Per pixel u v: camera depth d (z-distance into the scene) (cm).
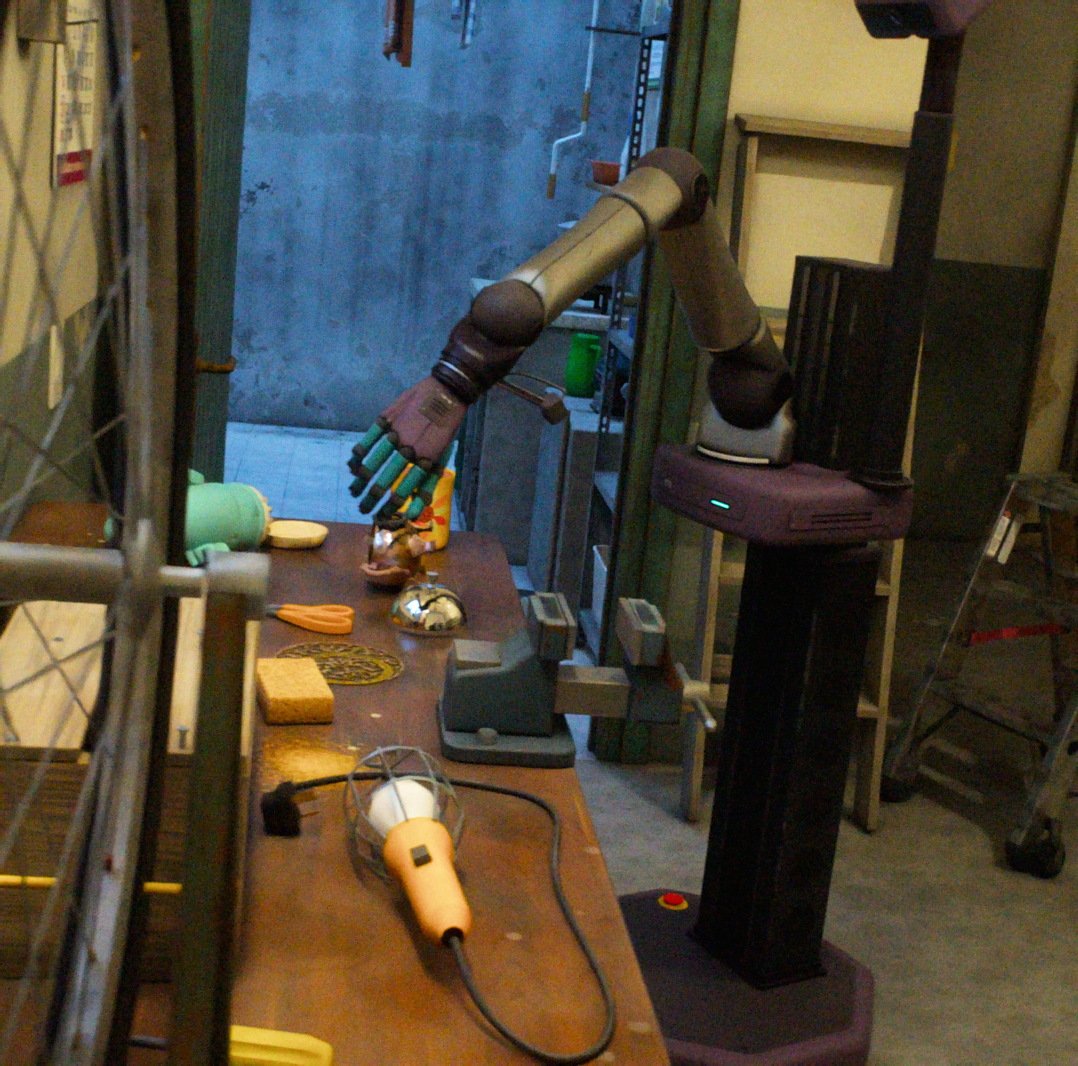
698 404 379.4
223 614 64.6
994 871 358.6
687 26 359.3
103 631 60.6
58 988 84.4
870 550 235.8
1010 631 398.5
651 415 379.1
